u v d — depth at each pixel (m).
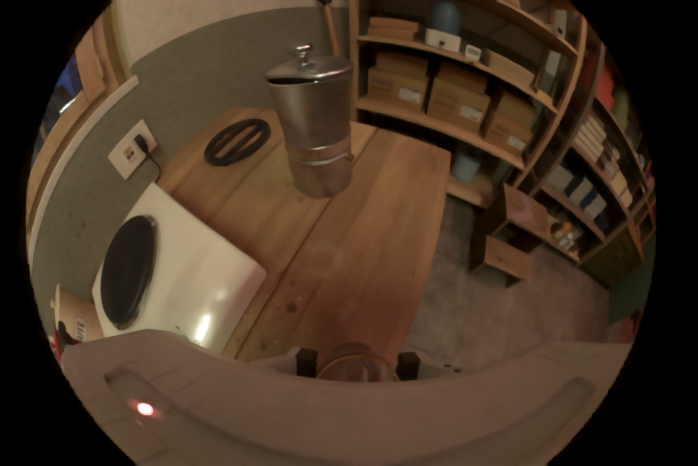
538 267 1.014
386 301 0.191
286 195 0.269
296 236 0.235
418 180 0.278
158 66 0.201
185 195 0.284
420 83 0.888
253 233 0.239
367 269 0.210
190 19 0.183
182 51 0.232
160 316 0.121
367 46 1.035
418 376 0.077
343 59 0.149
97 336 0.102
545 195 1.053
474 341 0.838
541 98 0.465
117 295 0.112
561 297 0.830
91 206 0.166
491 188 1.314
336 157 0.220
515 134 0.759
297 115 0.163
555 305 0.814
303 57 0.135
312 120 0.168
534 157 0.706
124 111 0.181
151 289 0.134
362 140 0.332
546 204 1.022
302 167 0.223
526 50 0.492
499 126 0.787
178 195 0.286
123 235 0.157
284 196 0.269
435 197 0.260
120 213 0.255
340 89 0.151
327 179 0.236
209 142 0.344
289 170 0.296
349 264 0.214
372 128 0.354
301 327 0.179
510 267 0.844
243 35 0.351
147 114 0.244
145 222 0.166
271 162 0.310
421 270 0.206
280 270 0.212
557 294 0.855
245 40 0.369
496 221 0.915
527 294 0.925
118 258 0.140
